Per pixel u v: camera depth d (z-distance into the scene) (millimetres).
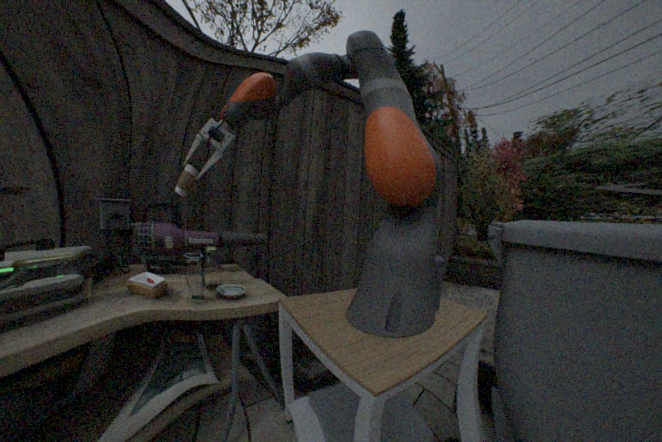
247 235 939
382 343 411
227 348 855
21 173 582
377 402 250
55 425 538
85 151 620
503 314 457
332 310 583
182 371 544
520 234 408
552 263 388
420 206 514
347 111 1463
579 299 377
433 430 684
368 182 1633
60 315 405
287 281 1261
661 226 356
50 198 598
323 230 1415
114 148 652
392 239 487
